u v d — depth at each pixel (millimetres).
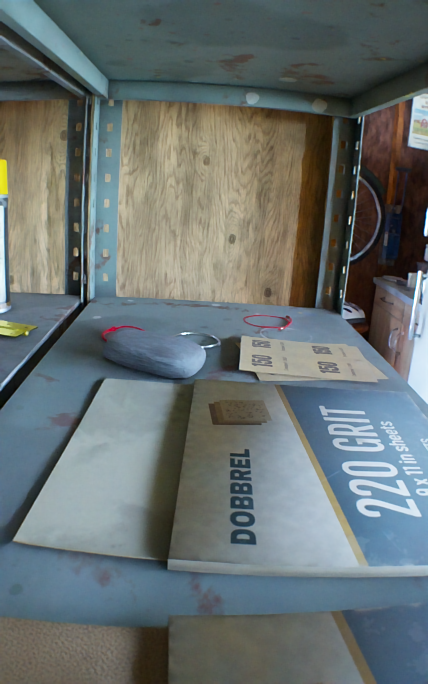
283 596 224
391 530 263
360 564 236
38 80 657
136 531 260
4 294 652
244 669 175
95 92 620
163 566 240
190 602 218
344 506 285
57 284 818
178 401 423
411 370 2455
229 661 179
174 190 775
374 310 3493
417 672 172
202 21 389
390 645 186
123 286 823
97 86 598
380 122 3236
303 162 765
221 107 735
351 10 326
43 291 821
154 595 220
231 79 630
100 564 237
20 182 762
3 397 441
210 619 200
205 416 389
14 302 711
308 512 278
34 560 234
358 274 3585
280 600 221
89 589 220
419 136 3263
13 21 307
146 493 296
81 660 177
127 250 804
